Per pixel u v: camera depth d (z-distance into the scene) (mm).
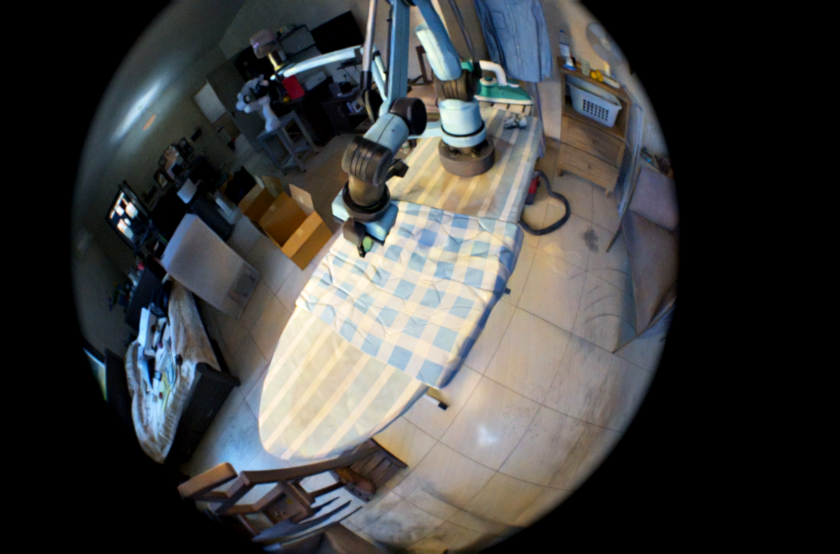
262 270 2097
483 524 416
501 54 1048
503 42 958
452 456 810
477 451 776
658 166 497
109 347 1279
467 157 532
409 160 682
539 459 572
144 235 1936
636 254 563
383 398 355
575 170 1251
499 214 468
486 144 531
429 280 450
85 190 1115
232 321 1884
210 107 5568
